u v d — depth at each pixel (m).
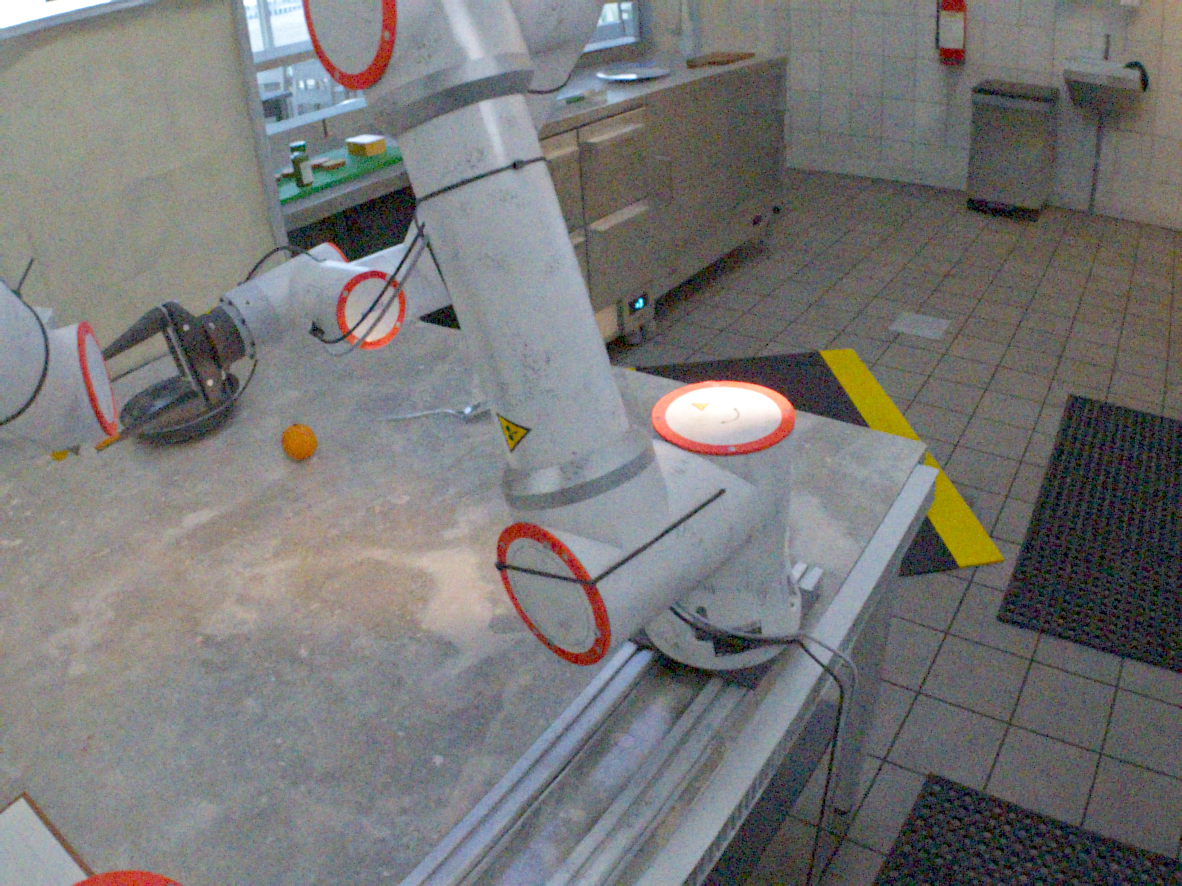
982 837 1.365
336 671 0.834
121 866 0.630
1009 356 2.953
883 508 0.997
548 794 0.685
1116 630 1.762
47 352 0.436
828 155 5.230
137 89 1.385
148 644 0.877
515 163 0.545
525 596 0.652
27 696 0.806
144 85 1.393
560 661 0.829
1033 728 1.569
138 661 0.853
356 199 1.961
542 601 0.636
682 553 0.629
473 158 0.539
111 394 0.574
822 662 0.802
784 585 0.758
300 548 1.015
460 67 0.515
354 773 0.722
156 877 0.365
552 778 0.684
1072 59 3.874
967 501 2.242
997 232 4.142
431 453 1.183
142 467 1.209
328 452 1.206
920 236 4.124
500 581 0.940
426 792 0.702
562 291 0.574
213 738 0.760
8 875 0.607
